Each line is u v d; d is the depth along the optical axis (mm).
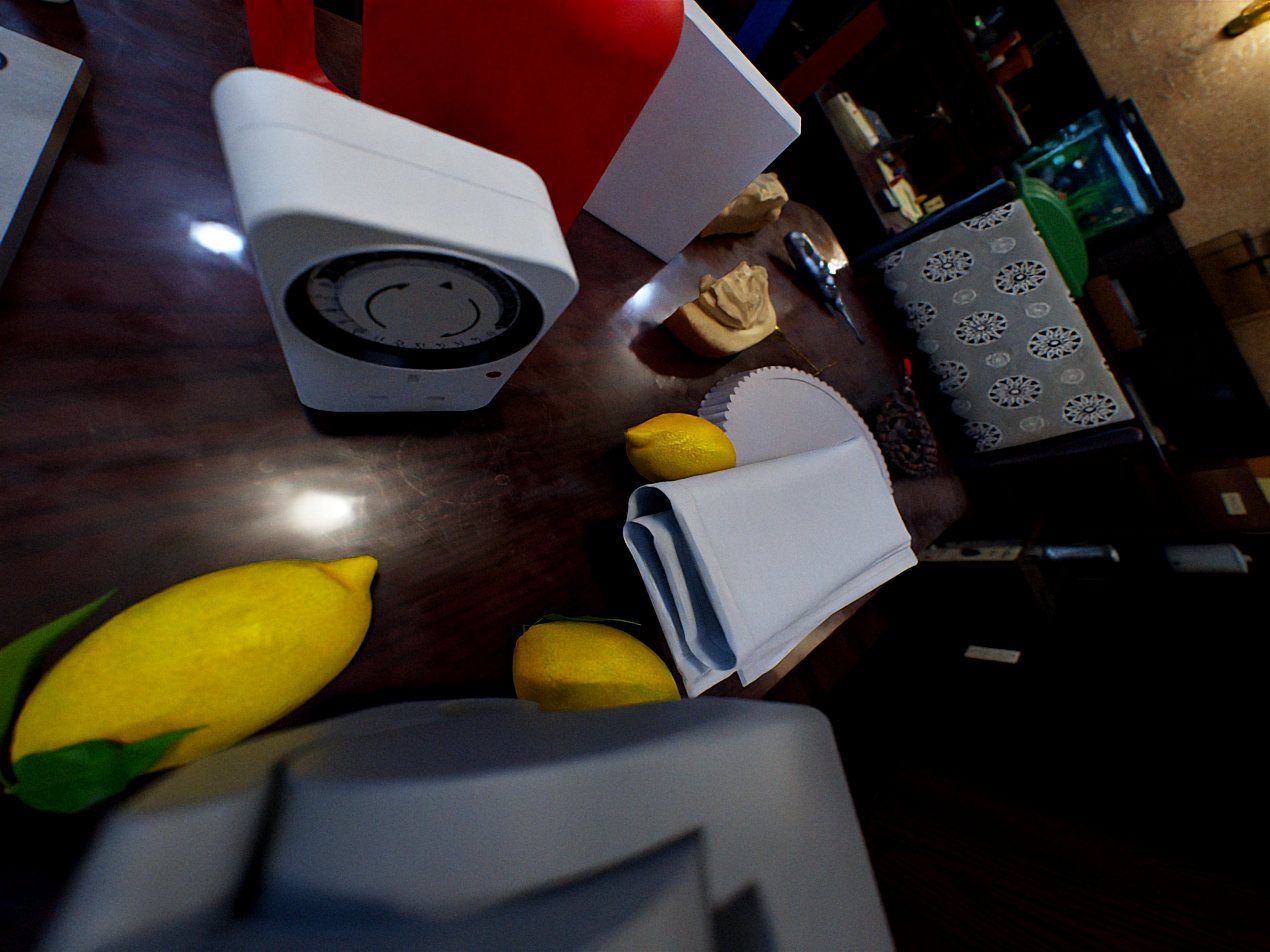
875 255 603
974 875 680
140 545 134
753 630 157
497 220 99
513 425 220
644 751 51
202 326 159
